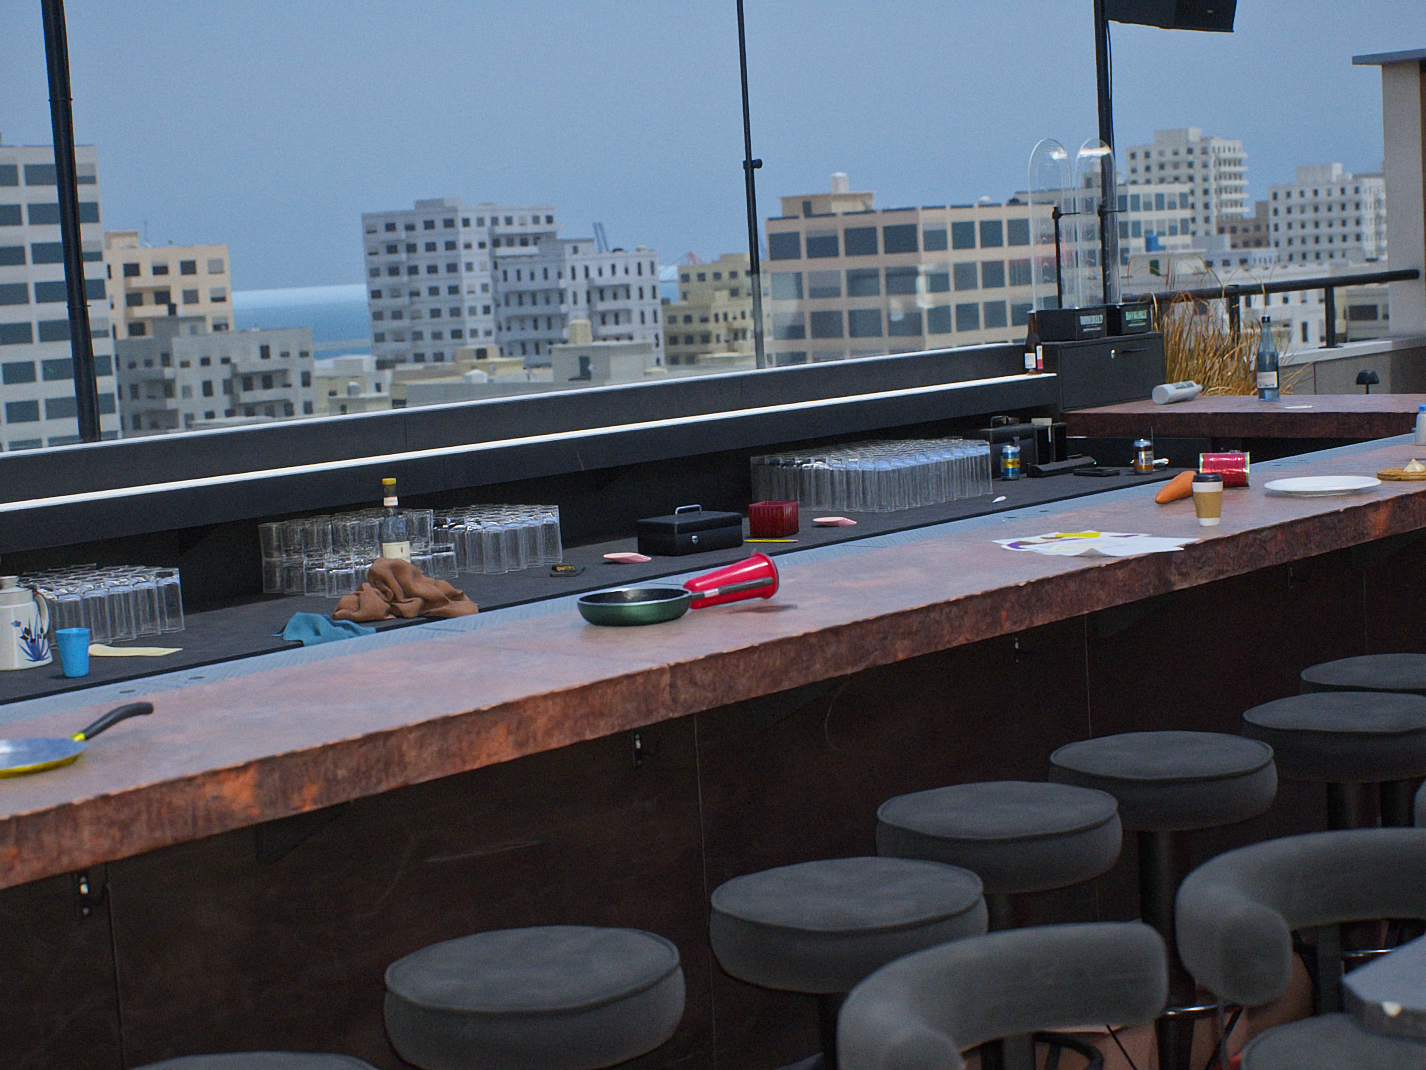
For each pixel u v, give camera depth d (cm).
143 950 354.5
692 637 417.4
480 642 426.0
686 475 795.9
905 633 436.4
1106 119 983.9
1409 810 526.5
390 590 604.8
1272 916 270.1
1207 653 562.2
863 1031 239.0
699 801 439.6
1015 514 578.1
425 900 393.1
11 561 617.4
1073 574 473.8
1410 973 235.0
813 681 418.4
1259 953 268.3
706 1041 442.6
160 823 322.9
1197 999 514.8
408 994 334.3
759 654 408.3
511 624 445.5
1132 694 540.2
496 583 660.0
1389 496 566.7
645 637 420.5
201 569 659.3
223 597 664.8
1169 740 464.9
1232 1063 521.8
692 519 700.4
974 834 405.4
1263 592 579.5
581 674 386.2
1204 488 529.1
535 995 327.5
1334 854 298.5
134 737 354.6
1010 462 857.4
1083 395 912.5
